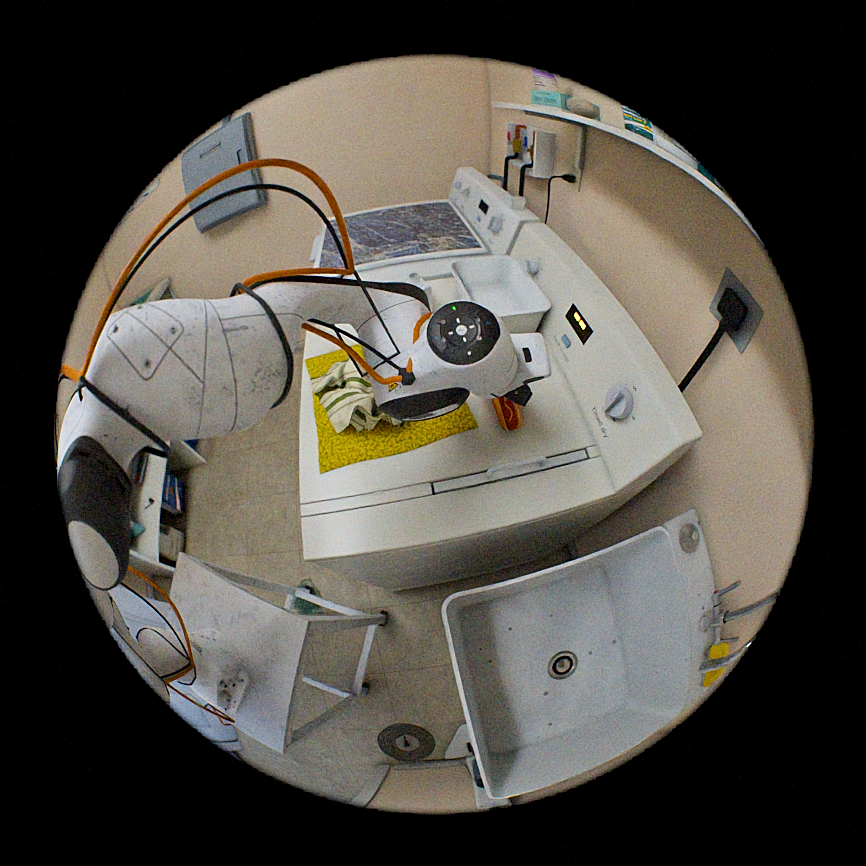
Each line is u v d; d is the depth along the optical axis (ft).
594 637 2.290
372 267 2.964
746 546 1.218
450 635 1.594
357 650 3.815
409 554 1.907
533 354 1.408
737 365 1.258
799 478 0.688
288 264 4.893
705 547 1.661
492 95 2.520
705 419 1.670
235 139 2.111
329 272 0.975
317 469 1.937
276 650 1.536
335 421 1.984
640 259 1.904
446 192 4.343
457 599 1.850
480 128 3.258
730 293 1.058
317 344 2.479
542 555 3.944
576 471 1.856
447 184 4.207
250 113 1.805
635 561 2.135
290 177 3.458
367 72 1.808
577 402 2.094
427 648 3.829
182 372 0.518
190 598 1.654
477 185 3.096
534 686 2.118
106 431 0.404
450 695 3.441
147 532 3.400
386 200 4.304
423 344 1.062
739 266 0.929
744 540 1.251
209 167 2.352
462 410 2.087
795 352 0.621
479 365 1.025
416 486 1.862
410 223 3.405
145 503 3.643
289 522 4.801
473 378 1.113
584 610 2.438
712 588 1.487
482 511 1.772
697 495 1.819
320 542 1.711
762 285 0.771
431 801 1.399
